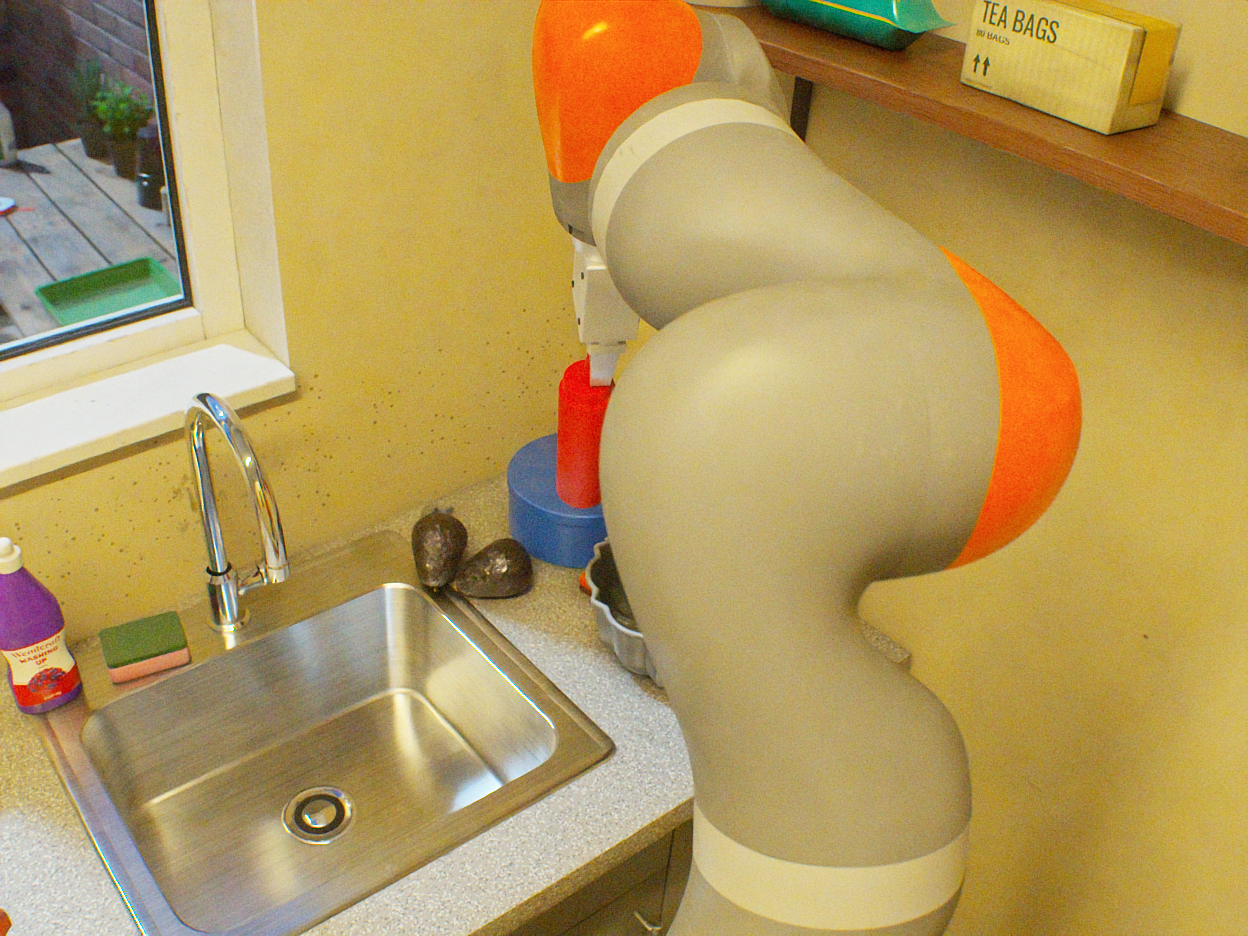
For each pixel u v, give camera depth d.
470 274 1.453
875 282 0.492
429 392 1.505
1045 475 0.477
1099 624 1.159
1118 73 0.804
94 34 3.231
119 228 2.515
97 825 1.098
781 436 0.441
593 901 1.250
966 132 0.866
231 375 1.320
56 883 1.040
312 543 1.499
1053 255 1.063
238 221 1.326
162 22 1.173
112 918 1.015
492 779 1.402
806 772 0.479
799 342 0.448
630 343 1.644
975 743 1.359
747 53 0.765
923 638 1.373
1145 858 1.201
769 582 0.455
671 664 0.491
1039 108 0.869
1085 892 1.288
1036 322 0.515
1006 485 0.466
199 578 1.405
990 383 0.459
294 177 1.227
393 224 1.341
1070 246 1.045
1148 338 1.012
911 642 1.392
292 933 1.017
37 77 3.967
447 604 1.410
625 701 1.294
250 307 1.386
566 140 0.780
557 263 1.539
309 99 1.192
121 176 2.779
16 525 1.205
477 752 1.430
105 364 1.319
